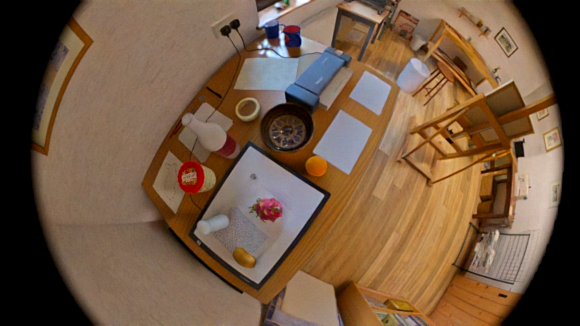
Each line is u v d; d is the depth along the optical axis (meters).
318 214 0.510
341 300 1.008
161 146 0.575
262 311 0.627
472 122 0.672
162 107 0.509
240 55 0.691
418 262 1.133
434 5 0.964
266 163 0.540
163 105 0.509
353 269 1.174
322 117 0.594
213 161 0.556
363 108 0.605
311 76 0.552
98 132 0.233
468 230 1.109
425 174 1.323
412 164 1.366
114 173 0.362
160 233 0.688
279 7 0.706
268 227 0.488
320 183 0.535
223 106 0.613
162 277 0.411
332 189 0.530
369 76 0.645
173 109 0.576
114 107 0.274
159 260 0.495
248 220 0.493
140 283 0.266
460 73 1.451
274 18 0.695
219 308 0.479
